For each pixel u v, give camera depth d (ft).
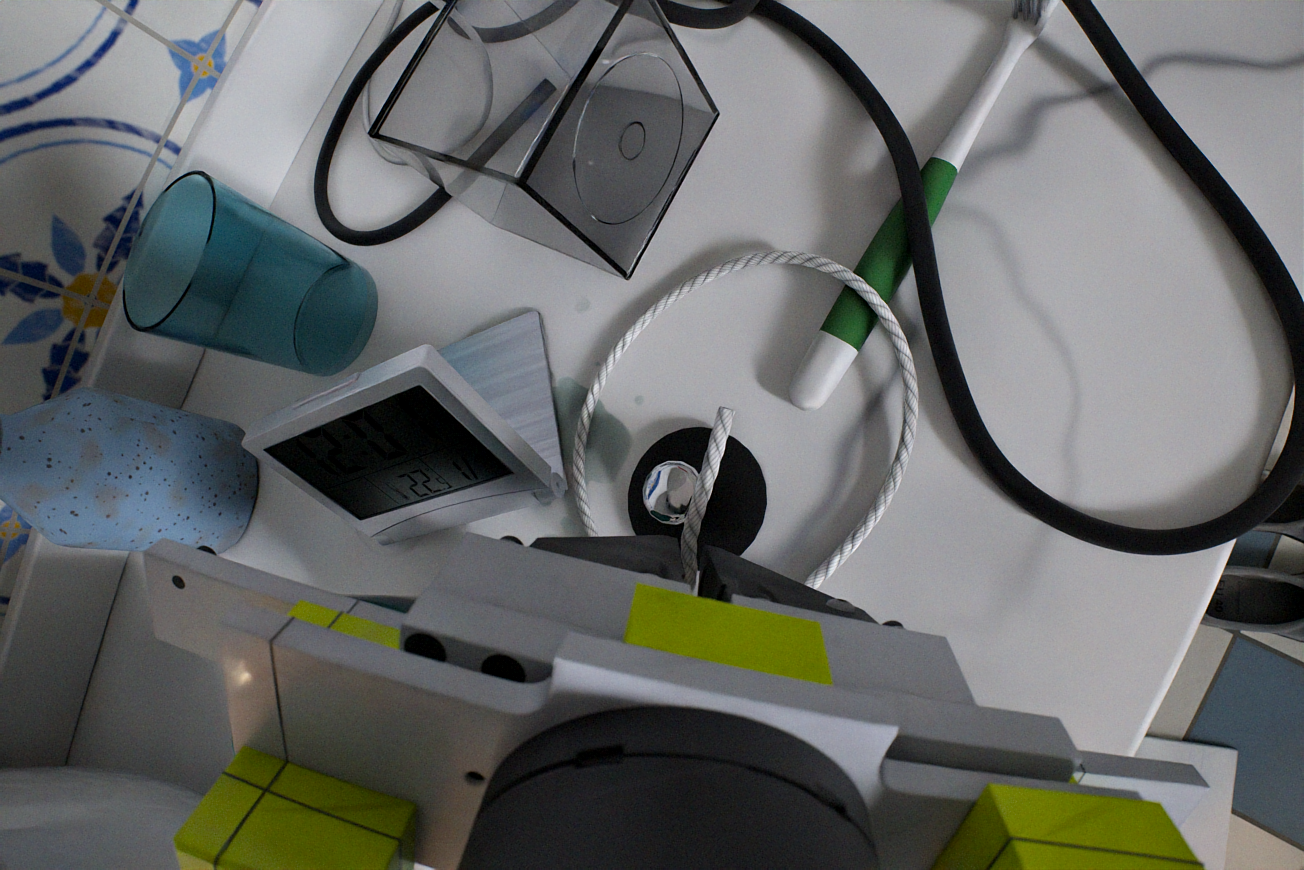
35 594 1.081
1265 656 2.248
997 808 0.258
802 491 0.714
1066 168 0.652
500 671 0.319
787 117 0.801
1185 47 0.612
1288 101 0.561
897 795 0.278
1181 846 0.243
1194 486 0.553
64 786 0.695
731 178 0.817
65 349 1.037
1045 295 0.643
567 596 0.371
